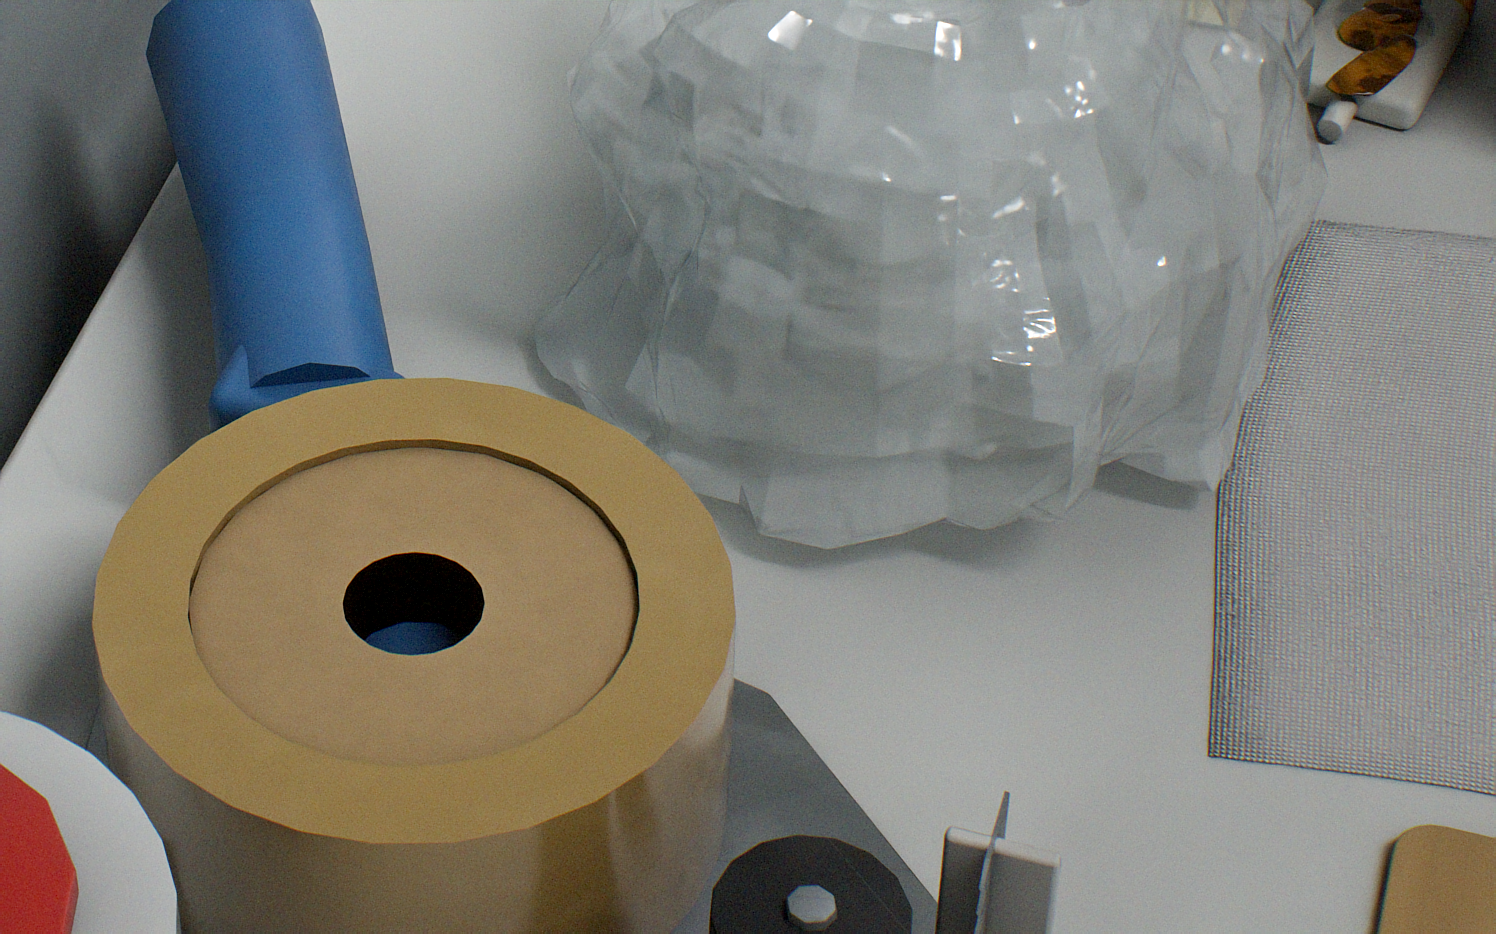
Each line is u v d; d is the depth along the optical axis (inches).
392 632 24.99
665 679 23.58
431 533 24.81
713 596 24.15
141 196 35.15
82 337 29.53
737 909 22.04
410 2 32.93
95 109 33.47
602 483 25.02
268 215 27.94
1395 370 28.63
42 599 27.22
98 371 29.18
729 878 22.23
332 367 26.56
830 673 26.36
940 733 25.87
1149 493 27.69
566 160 31.08
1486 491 27.54
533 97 31.78
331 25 32.70
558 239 30.27
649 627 23.95
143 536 24.77
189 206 30.77
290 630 24.15
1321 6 31.90
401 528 24.86
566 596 24.30
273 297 27.18
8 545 27.67
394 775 23.02
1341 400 28.38
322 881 22.94
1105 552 27.21
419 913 23.00
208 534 24.77
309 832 22.68
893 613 26.80
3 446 32.60
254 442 25.47
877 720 25.99
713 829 24.47
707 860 24.54
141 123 34.79
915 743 25.81
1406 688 26.02
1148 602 26.80
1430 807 25.19
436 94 31.86
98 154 33.75
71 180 33.16
